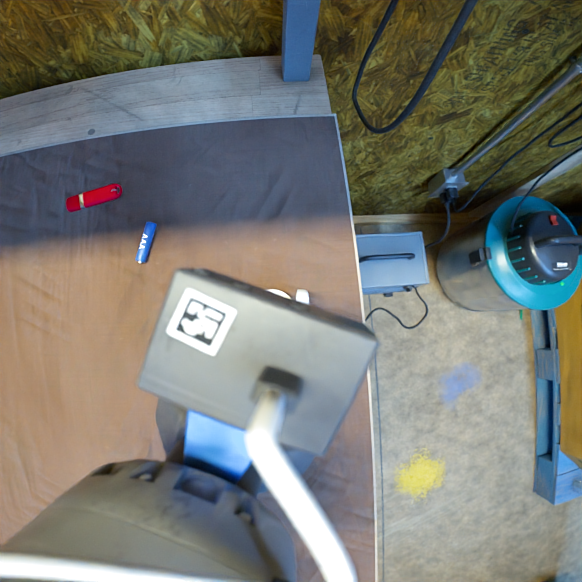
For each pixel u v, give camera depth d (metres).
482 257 0.861
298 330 0.105
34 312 0.337
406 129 0.651
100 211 0.353
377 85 0.508
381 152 0.755
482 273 0.912
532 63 0.421
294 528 0.313
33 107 0.371
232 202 0.356
